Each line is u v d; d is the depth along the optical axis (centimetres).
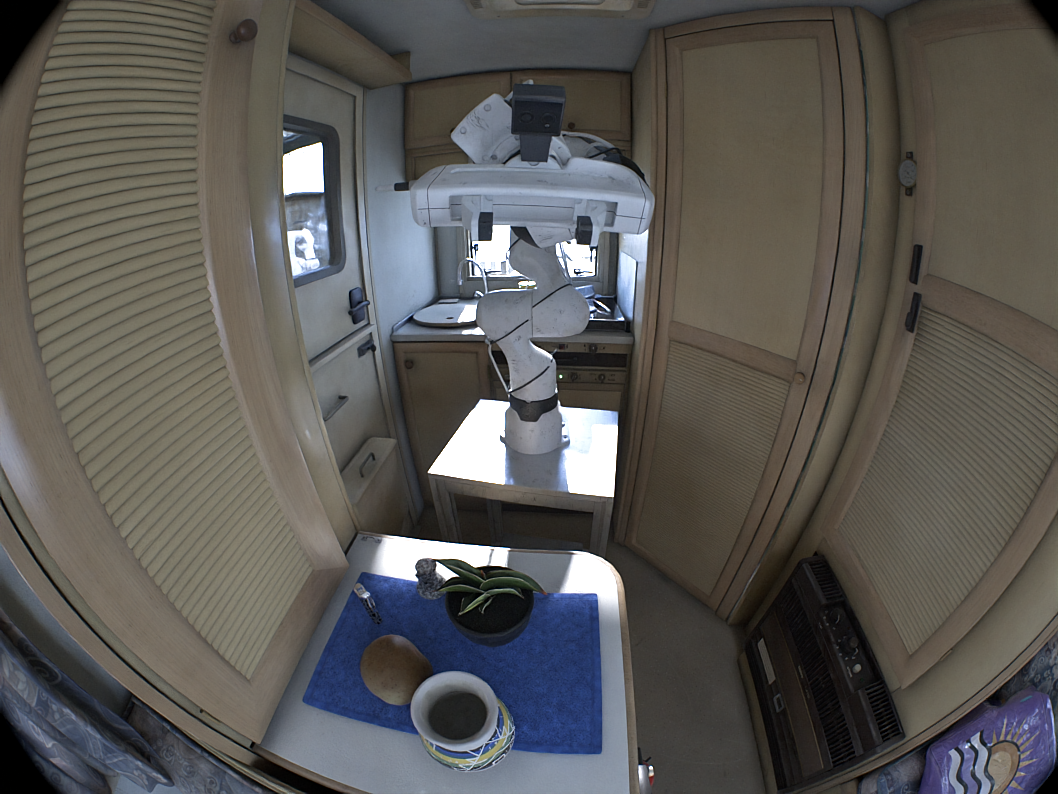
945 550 39.5
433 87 118.0
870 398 68.5
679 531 131.8
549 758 30.1
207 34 13.8
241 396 31.9
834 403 75.8
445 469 88.1
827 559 78.3
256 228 33.4
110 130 9.7
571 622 47.3
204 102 18.1
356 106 89.7
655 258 107.9
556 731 33.0
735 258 88.4
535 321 80.8
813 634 66.7
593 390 147.1
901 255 54.1
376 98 100.2
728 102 71.9
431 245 178.3
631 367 142.1
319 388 97.0
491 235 25.0
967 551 34.0
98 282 13.6
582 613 48.6
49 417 9.8
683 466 122.9
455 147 131.5
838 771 37.2
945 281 41.8
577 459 92.3
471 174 28.4
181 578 21.8
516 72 114.6
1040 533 18.2
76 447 12.5
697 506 122.2
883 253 58.7
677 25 69.5
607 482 84.3
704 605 128.9
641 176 41.2
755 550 104.5
